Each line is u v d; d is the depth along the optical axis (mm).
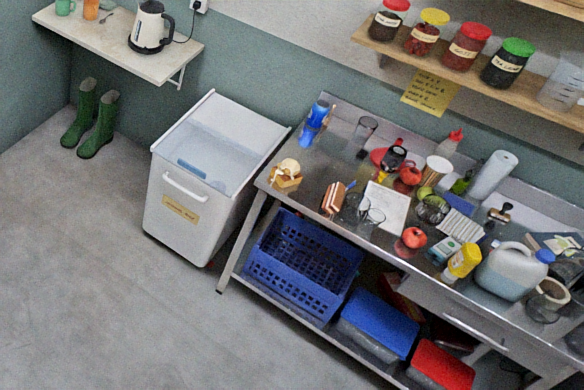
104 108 3246
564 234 1974
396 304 2479
